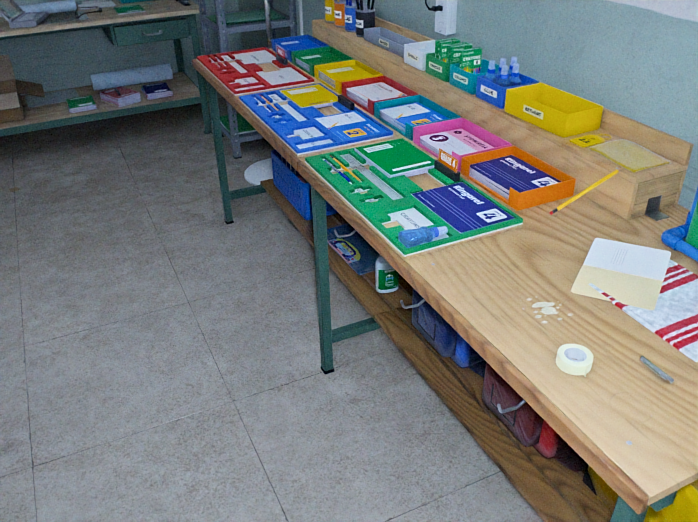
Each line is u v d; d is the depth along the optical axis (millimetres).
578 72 1710
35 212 3173
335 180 1583
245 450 1870
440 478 1772
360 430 1927
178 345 2281
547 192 1487
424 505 1700
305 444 1885
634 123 1525
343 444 1883
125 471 1812
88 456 1859
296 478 1782
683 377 998
